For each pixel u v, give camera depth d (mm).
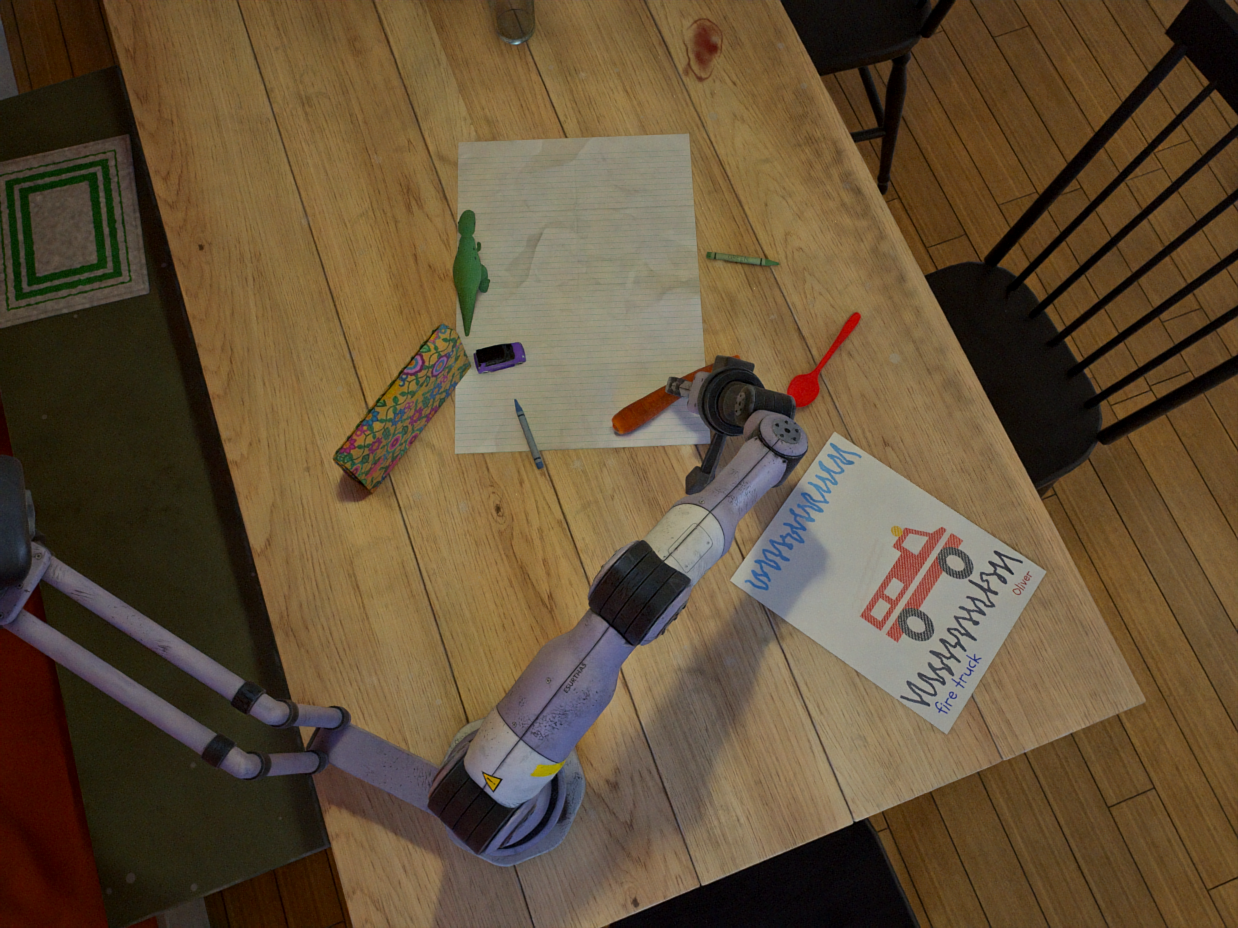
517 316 1125
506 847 862
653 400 1067
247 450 1080
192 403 1427
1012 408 1418
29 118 1574
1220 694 1734
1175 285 1971
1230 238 2001
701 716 993
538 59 1231
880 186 2006
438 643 1016
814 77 1220
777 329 1119
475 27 1246
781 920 1219
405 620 1024
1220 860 1653
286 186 1179
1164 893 1638
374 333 1121
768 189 1173
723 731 988
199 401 1428
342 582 1036
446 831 962
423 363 999
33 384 1438
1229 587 1790
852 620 1019
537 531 1051
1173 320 1948
